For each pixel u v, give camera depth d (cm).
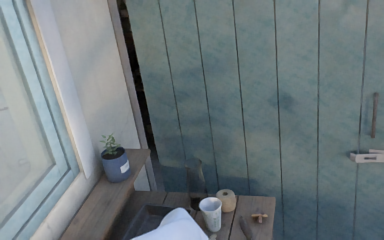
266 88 166.2
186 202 175.8
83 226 138.3
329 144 167.7
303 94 161.4
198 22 163.4
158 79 184.1
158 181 324.5
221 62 168.1
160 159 207.4
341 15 142.2
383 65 144.9
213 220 155.6
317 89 158.3
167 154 204.0
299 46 152.8
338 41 146.7
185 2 161.5
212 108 180.7
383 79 147.2
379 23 138.8
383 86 148.4
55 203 136.4
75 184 146.0
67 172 144.2
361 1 137.7
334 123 162.4
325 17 144.4
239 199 173.2
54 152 137.4
